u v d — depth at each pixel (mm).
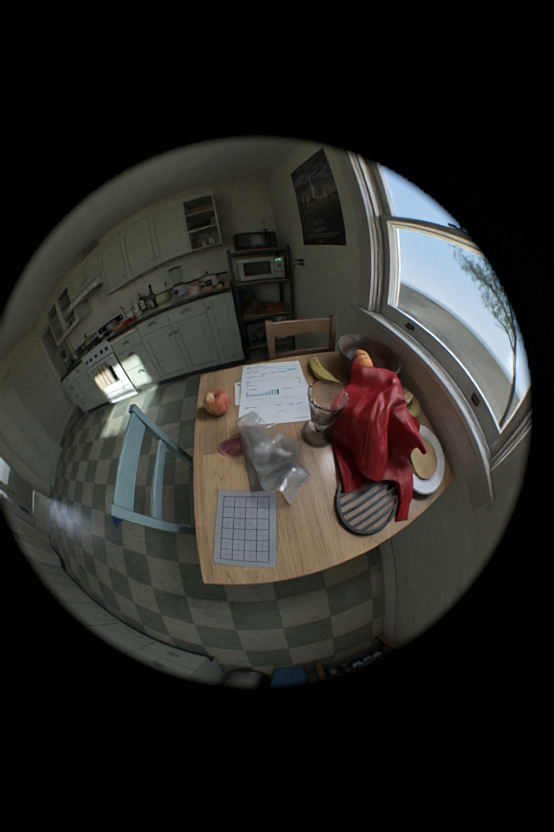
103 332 1520
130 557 702
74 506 887
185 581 652
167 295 1582
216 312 1415
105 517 907
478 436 138
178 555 790
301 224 696
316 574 653
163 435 579
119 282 991
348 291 703
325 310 1049
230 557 273
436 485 244
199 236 1076
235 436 474
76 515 816
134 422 441
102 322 1468
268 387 574
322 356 662
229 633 328
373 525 268
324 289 940
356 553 236
